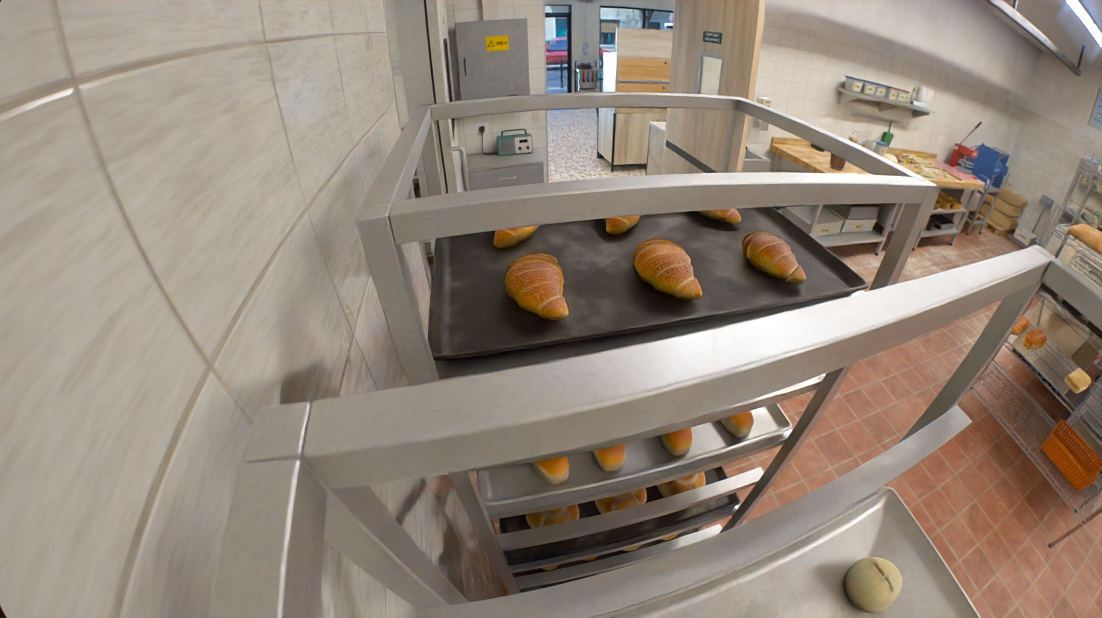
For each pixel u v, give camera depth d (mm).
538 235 640
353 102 471
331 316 357
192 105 155
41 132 65
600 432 143
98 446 86
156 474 113
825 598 371
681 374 143
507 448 135
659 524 907
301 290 297
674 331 461
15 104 52
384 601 315
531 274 474
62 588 52
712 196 316
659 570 270
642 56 4200
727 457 689
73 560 60
